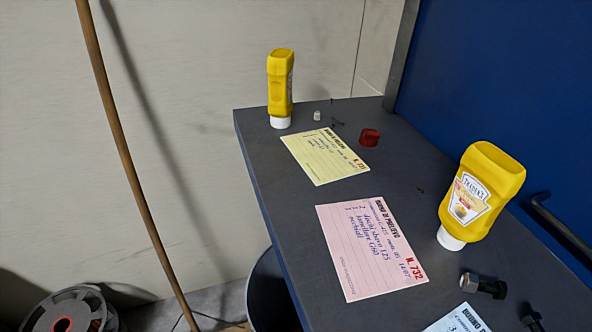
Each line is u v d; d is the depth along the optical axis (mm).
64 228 759
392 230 380
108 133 662
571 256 349
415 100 593
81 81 563
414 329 279
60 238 772
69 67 535
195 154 815
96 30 519
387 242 363
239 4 616
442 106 527
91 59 484
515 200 420
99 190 742
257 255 1258
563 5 299
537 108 361
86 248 838
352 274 321
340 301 296
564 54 313
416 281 322
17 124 546
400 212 412
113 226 836
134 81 618
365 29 767
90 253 857
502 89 405
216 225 1033
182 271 1113
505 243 386
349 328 274
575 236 302
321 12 709
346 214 393
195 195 907
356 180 457
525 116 380
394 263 339
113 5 507
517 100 386
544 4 319
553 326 290
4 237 682
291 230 363
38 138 586
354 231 371
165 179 821
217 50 662
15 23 442
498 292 305
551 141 352
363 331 273
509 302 312
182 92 687
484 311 301
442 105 526
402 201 431
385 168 491
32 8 443
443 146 545
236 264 1235
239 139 556
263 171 447
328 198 417
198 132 776
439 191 460
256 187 435
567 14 298
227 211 1013
